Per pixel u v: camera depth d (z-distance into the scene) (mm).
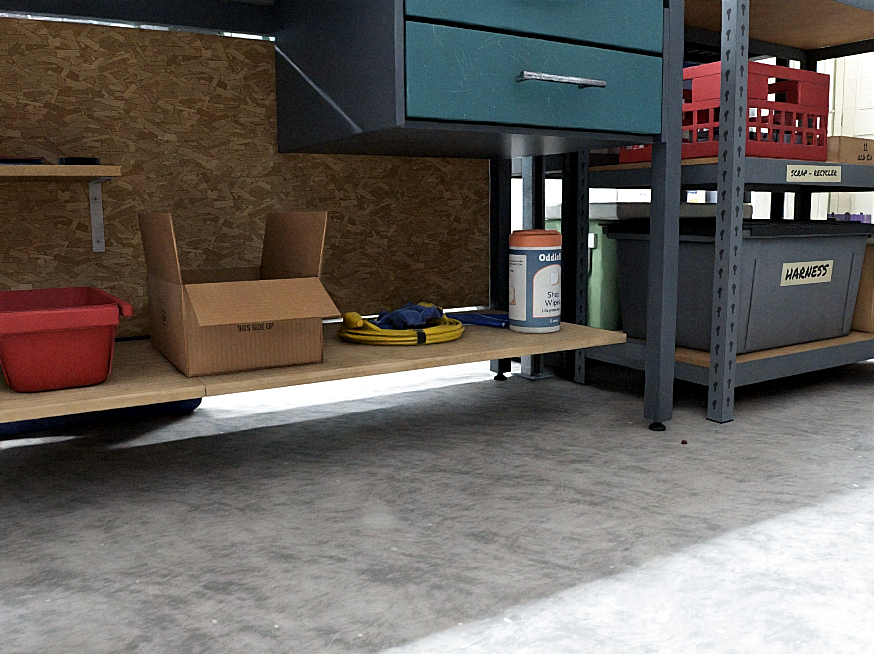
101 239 1407
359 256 1692
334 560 919
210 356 1129
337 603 816
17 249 1338
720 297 1465
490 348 1337
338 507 1087
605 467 1245
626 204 2006
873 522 999
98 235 1403
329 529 1011
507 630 759
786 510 1050
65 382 1039
